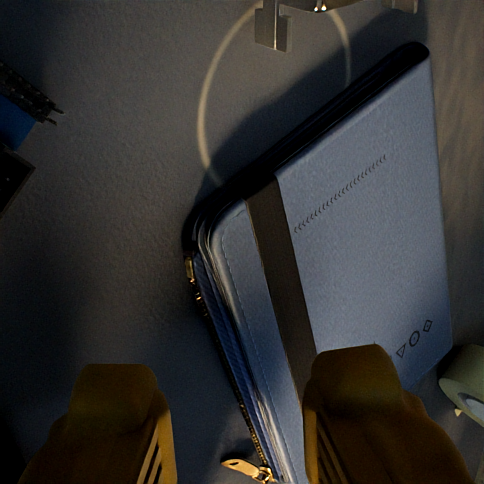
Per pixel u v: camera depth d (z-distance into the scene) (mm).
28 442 215
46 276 198
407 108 254
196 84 208
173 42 197
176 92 204
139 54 192
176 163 213
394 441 146
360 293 279
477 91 303
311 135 238
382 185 262
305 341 267
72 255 201
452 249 337
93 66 185
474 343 389
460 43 283
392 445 144
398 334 308
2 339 196
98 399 153
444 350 339
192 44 202
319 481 163
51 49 176
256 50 218
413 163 269
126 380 156
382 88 245
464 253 346
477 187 332
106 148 196
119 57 188
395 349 311
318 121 241
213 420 268
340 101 246
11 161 173
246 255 231
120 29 186
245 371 263
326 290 265
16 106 172
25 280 194
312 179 237
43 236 193
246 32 213
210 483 280
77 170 192
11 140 174
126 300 220
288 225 238
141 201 210
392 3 229
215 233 220
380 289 287
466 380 349
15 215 185
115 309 218
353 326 284
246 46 214
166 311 232
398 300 298
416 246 291
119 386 155
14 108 171
